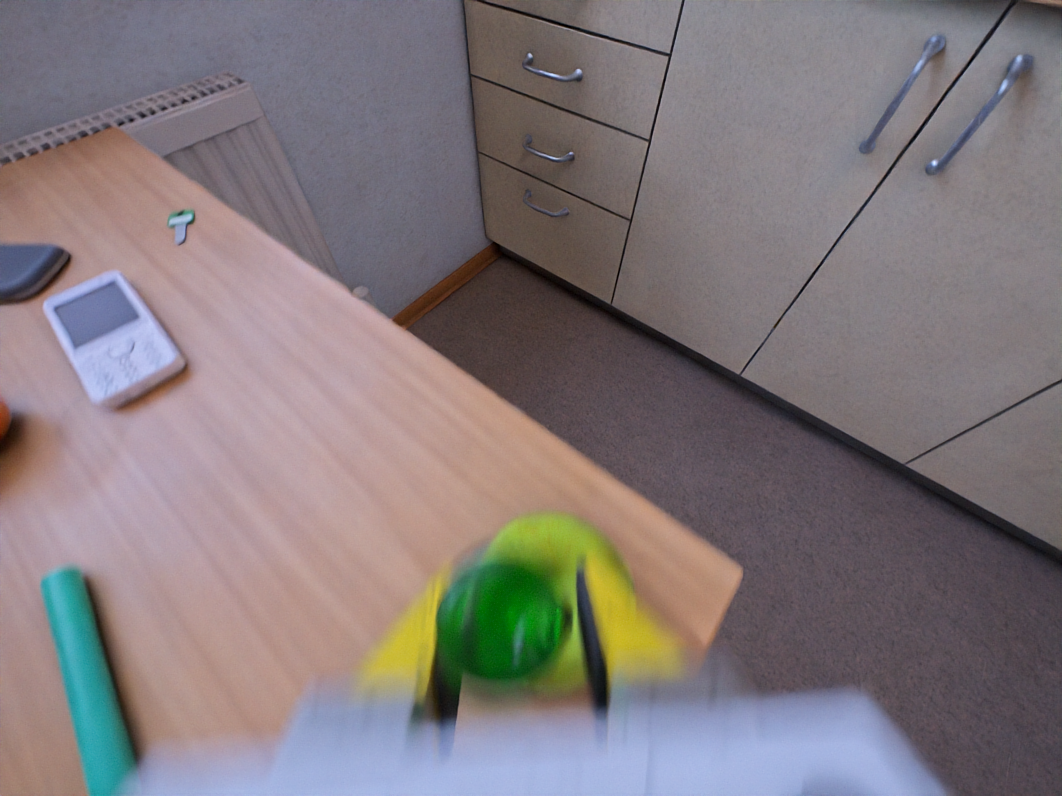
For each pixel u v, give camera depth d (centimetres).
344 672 20.8
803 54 62.6
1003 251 62.9
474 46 96.7
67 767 18.7
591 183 100.9
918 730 78.4
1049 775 75.2
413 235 117.3
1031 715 79.9
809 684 82.1
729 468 107.1
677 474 106.0
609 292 121.2
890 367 84.6
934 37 53.6
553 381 121.4
